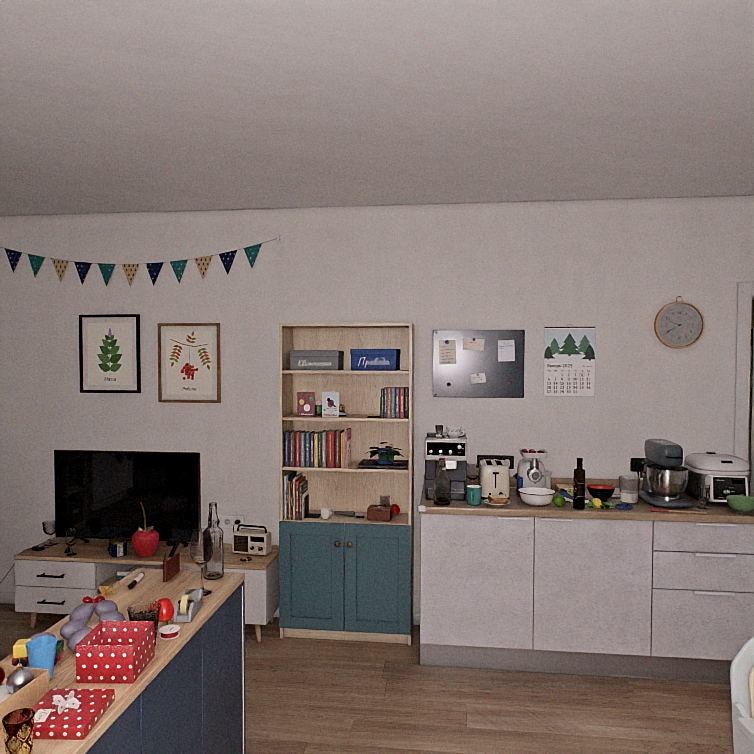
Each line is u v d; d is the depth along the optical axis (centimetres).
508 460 378.7
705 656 315.9
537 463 347.1
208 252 398.7
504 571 326.3
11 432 419.2
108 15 171.7
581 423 375.2
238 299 397.5
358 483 388.5
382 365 361.2
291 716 290.0
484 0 164.3
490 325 379.5
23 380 416.9
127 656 158.3
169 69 203.8
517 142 272.1
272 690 312.6
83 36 183.0
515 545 325.1
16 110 237.8
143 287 404.7
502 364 378.3
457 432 347.6
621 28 178.1
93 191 353.2
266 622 360.0
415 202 376.9
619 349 371.1
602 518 317.3
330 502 391.0
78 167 308.8
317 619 365.7
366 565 362.0
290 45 188.0
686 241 364.5
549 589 323.9
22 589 376.4
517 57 195.3
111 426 410.7
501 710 295.1
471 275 379.8
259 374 397.6
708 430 366.8
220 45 188.1
